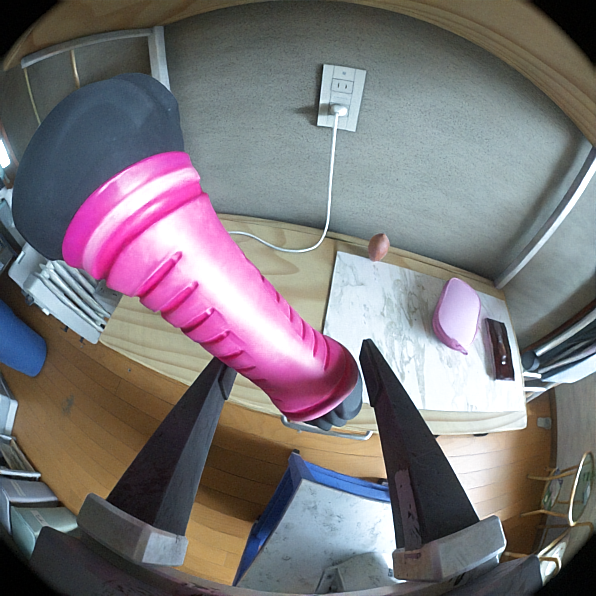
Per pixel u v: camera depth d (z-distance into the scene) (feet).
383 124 0.962
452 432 0.886
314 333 0.296
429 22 0.319
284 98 0.955
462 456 2.460
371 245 1.390
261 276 0.246
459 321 1.147
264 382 0.251
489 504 1.774
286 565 0.706
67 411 2.353
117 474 2.025
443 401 0.984
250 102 0.998
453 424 0.911
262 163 1.370
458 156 0.943
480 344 1.182
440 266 1.565
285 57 0.728
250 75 0.841
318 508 0.974
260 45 0.668
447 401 0.982
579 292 1.133
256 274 0.222
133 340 1.088
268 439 2.731
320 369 0.270
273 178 1.461
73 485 1.586
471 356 1.134
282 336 0.232
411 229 1.522
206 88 0.916
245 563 0.926
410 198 1.316
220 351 0.211
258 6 0.437
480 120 0.691
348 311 1.277
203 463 0.190
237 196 1.654
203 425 0.205
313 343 0.271
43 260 2.798
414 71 0.631
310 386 0.264
